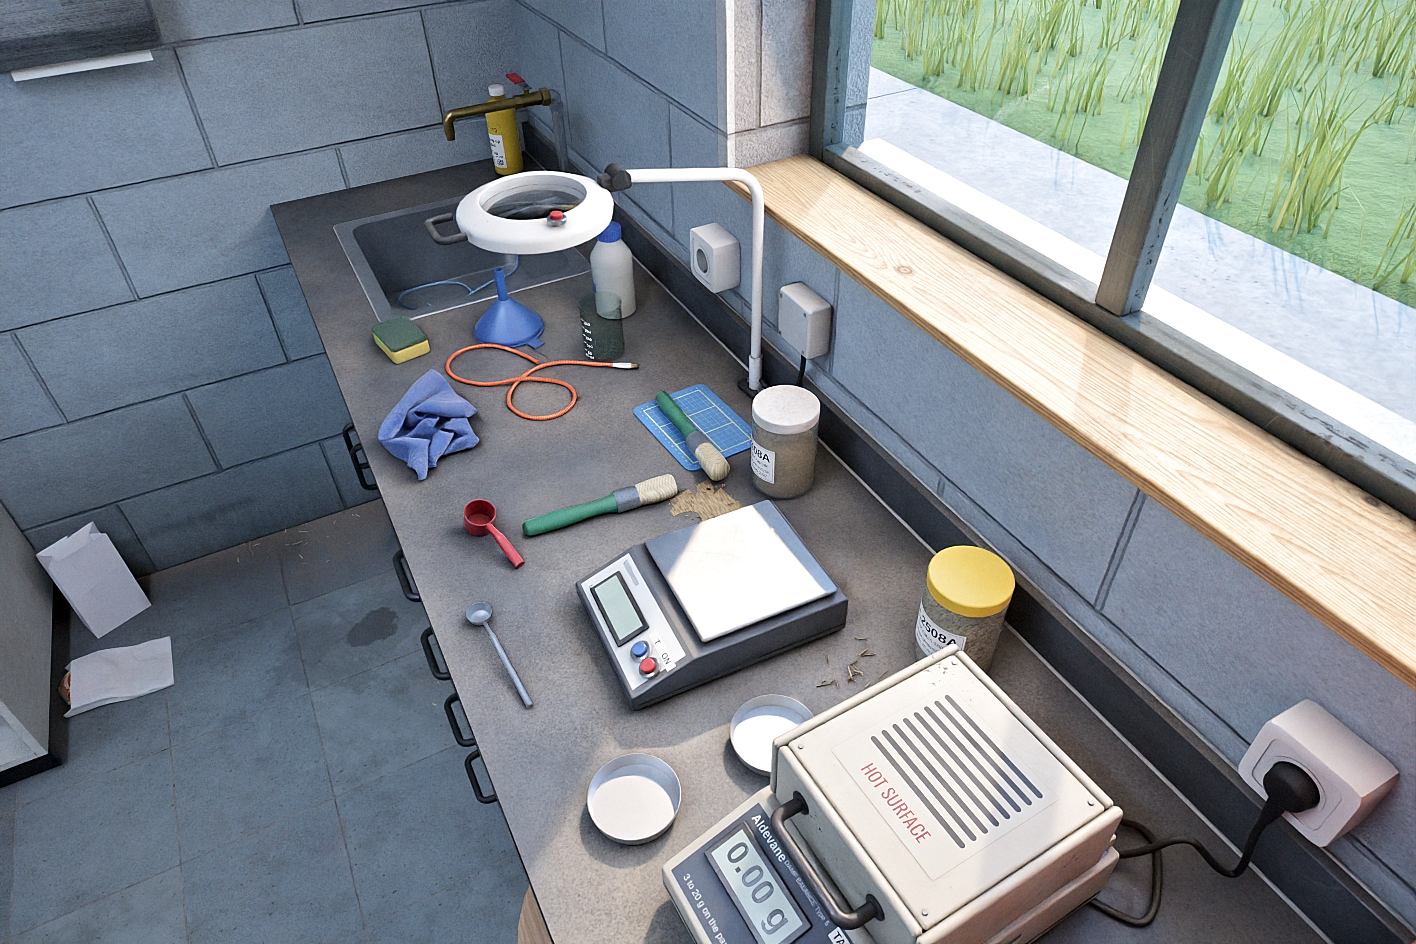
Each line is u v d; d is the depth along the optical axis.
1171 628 0.877
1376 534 0.768
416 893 1.763
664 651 1.000
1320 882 0.792
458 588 1.152
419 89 2.060
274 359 2.258
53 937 1.719
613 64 1.643
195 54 1.826
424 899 1.754
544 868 0.874
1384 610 0.706
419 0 1.958
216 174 1.966
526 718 1.003
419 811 1.892
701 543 1.097
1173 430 0.881
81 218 1.895
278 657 2.209
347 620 2.292
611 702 1.015
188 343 2.139
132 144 1.863
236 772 1.974
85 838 1.868
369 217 1.982
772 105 1.357
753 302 1.342
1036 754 0.765
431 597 1.142
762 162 1.405
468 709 1.014
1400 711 0.695
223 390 2.242
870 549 1.184
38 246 1.887
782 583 1.044
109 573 2.229
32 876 1.810
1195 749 0.875
